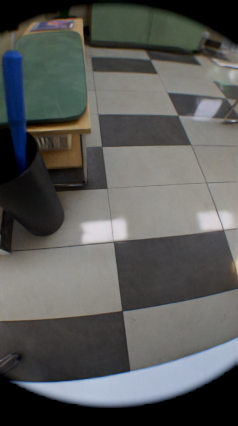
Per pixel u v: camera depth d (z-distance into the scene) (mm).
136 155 1104
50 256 809
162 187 1019
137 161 1084
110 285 778
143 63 1631
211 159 1148
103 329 701
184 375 463
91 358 649
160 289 786
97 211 923
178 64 1702
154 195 992
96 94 1337
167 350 679
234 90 1604
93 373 624
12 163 623
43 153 858
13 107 401
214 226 941
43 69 680
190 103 1400
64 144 888
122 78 1469
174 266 835
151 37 1630
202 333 715
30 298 726
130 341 688
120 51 1713
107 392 432
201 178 1072
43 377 598
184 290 791
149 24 1502
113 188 989
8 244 783
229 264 858
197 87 1529
